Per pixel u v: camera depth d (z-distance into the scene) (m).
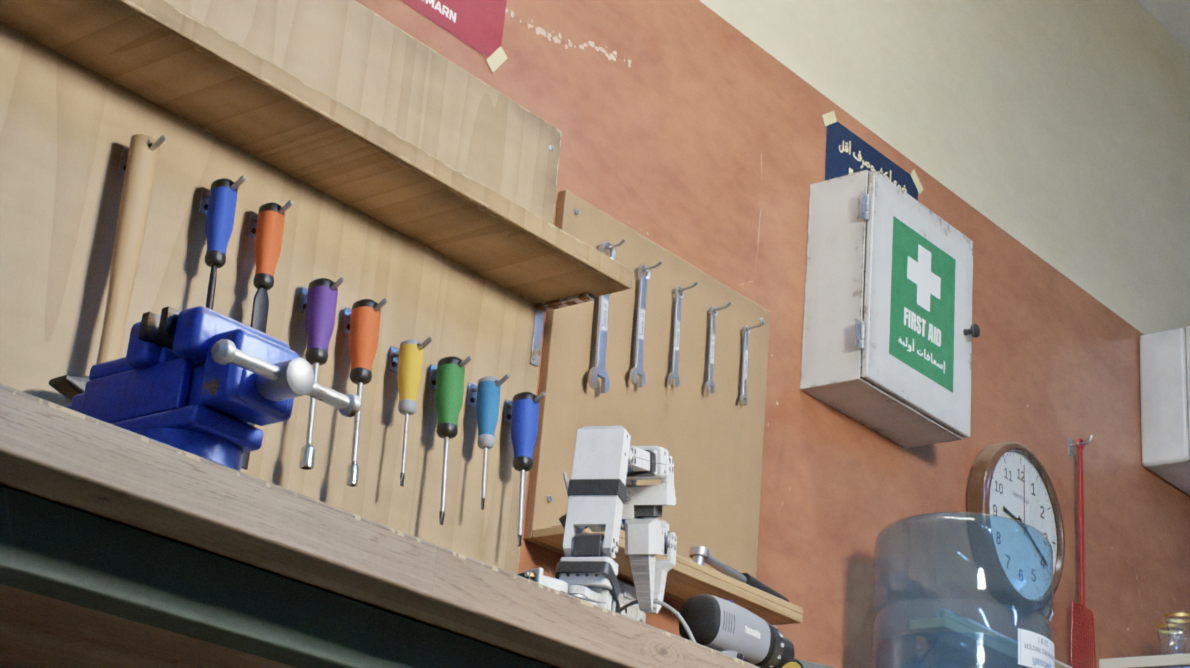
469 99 2.622
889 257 3.223
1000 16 3.983
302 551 1.354
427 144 2.542
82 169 2.114
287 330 2.299
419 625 1.506
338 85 2.435
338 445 2.329
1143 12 4.558
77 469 1.225
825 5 3.453
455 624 1.514
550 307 2.644
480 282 2.575
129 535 1.315
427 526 2.421
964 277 3.410
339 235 2.391
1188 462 4.078
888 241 3.229
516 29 2.774
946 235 3.386
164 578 1.330
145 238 2.163
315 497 2.288
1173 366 4.153
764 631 2.516
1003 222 3.839
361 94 2.464
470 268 2.559
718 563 2.793
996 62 3.935
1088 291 4.081
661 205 2.971
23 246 2.041
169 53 2.095
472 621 1.500
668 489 2.224
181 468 1.286
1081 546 3.797
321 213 2.374
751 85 3.224
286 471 2.260
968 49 3.850
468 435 2.506
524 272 2.556
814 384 3.163
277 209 2.270
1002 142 3.895
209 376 1.381
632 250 2.870
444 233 2.463
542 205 2.702
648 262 2.895
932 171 3.653
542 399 2.663
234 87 2.153
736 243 3.110
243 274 2.262
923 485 3.429
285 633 1.403
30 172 2.063
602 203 2.859
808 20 3.400
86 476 1.229
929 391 3.247
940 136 3.700
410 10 2.608
